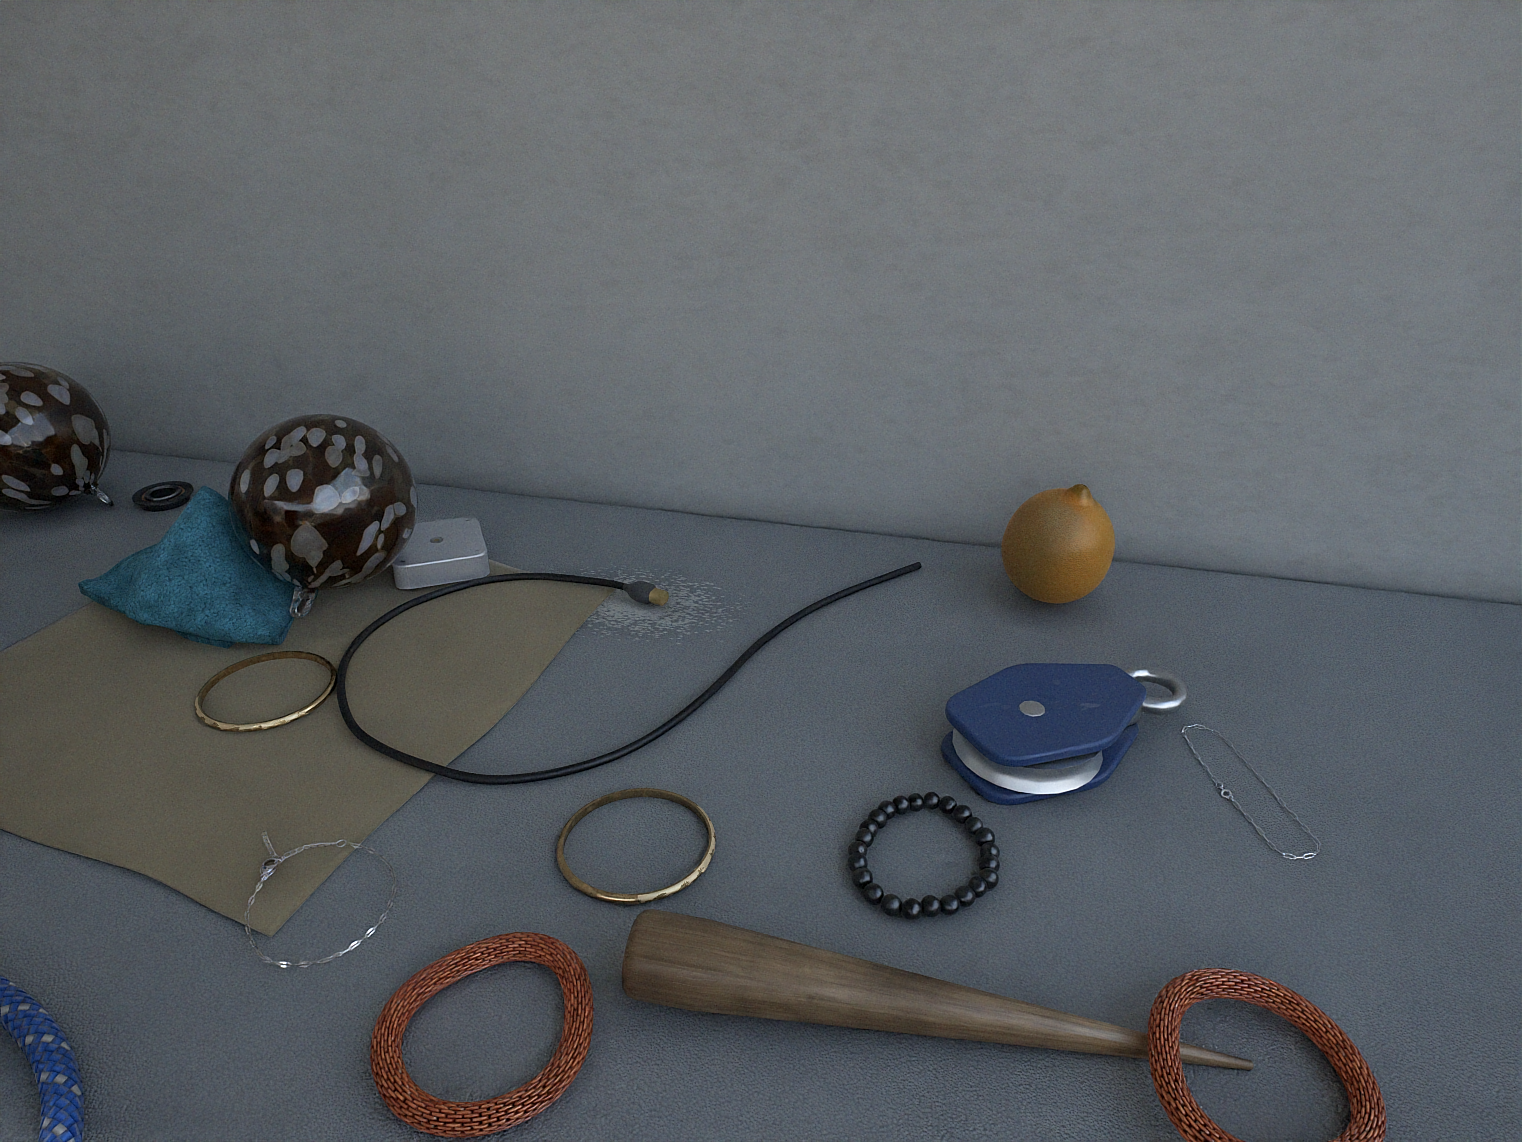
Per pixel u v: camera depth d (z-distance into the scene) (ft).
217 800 1.588
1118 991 1.309
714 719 1.771
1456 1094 1.193
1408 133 1.797
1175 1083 1.140
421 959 1.345
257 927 1.378
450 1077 1.204
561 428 2.433
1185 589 2.146
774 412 2.297
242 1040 1.243
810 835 1.539
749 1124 1.157
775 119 2.012
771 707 1.801
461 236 2.265
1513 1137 1.150
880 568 2.213
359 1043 1.241
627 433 2.401
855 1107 1.175
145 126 2.308
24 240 2.516
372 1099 1.180
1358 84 1.780
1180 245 1.959
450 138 2.170
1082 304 2.047
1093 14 1.817
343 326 2.434
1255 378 2.040
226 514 1.990
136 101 2.285
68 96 2.315
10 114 2.367
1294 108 1.816
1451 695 1.841
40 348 2.657
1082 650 1.954
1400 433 2.029
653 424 2.375
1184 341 2.037
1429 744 1.726
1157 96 1.853
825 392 2.249
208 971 1.327
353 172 2.251
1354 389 2.010
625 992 1.259
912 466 2.284
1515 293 1.874
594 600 2.084
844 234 2.085
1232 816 1.578
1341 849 1.521
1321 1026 1.226
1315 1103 1.182
